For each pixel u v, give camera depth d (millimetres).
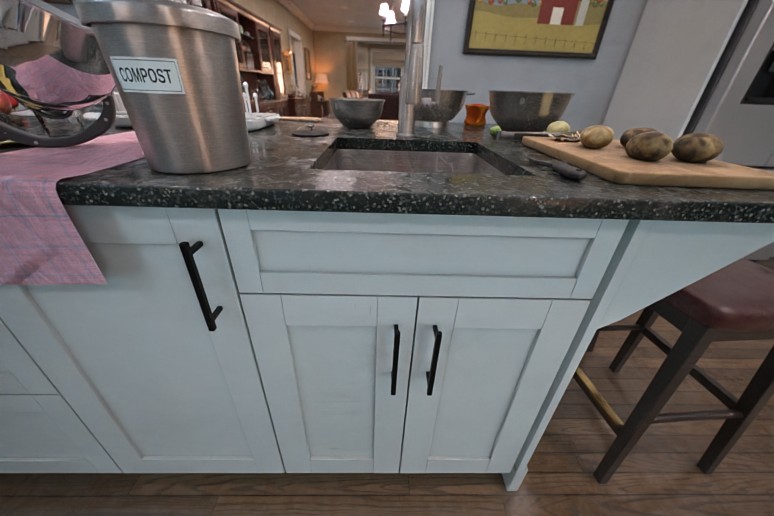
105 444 714
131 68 354
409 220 438
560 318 538
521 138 847
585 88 2143
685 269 498
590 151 606
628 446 813
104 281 433
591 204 393
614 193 414
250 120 811
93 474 866
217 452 753
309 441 735
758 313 608
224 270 476
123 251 465
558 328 550
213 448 744
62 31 435
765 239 472
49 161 459
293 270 488
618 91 2117
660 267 496
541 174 499
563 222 444
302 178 427
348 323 536
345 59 9687
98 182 378
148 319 534
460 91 1005
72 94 492
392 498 840
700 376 915
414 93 639
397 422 688
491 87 2131
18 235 394
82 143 595
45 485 839
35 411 648
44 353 561
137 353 576
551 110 934
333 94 10177
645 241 471
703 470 925
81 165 445
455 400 664
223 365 585
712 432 1040
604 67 2081
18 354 561
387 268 488
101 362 587
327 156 652
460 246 470
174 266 480
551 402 659
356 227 443
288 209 390
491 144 775
